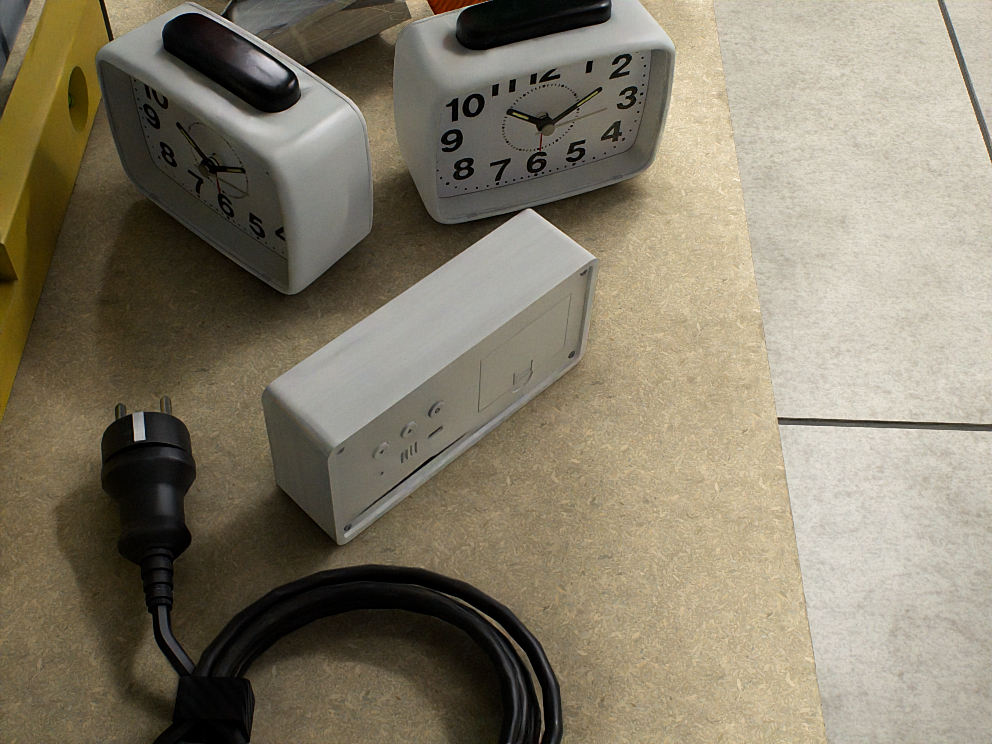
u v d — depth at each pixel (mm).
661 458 552
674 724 478
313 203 550
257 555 516
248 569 512
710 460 552
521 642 479
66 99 625
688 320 601
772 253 822
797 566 521
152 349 580
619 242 631
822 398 751
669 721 479
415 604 484
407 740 471
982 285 811
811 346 775
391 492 527
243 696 455
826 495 709
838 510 703
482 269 519
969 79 939
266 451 548
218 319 592
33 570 509
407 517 530
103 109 679
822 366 766
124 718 472
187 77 550
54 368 571
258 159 527
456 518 530
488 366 520
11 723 470
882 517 701
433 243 626
